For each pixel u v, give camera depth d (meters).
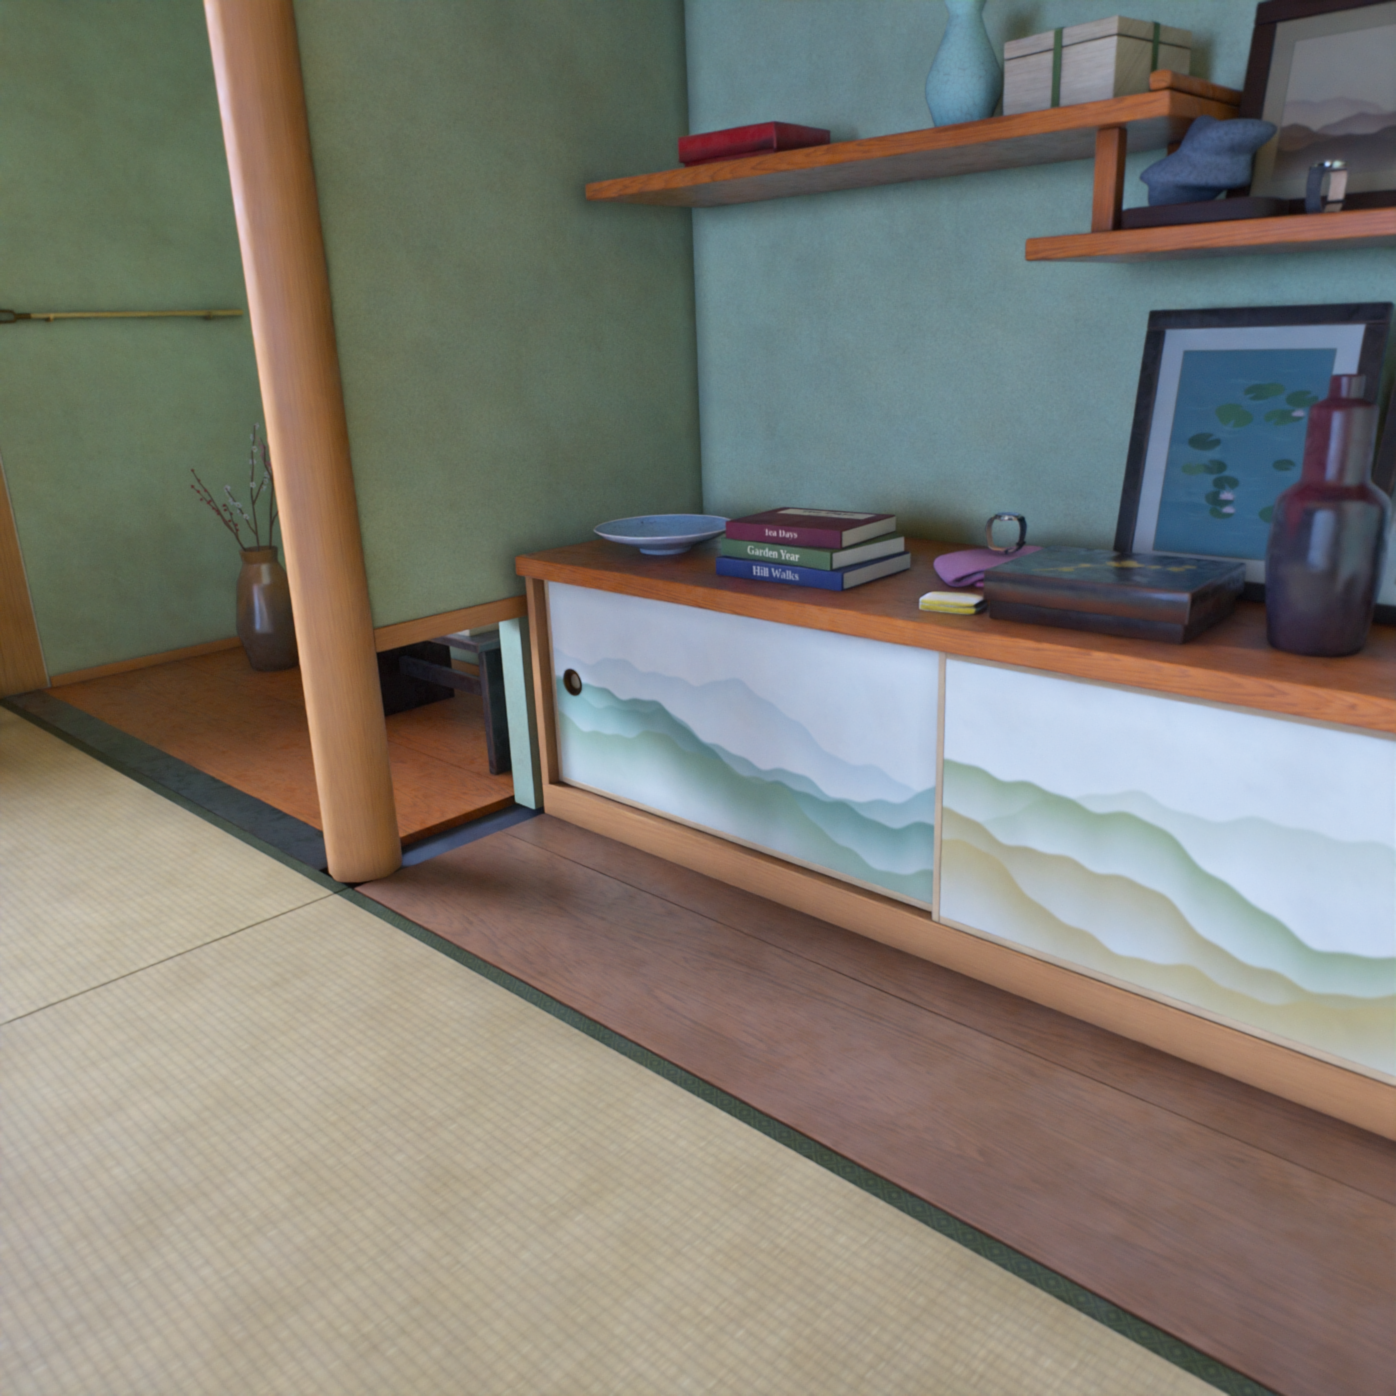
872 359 2.181
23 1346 1.139
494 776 2.558
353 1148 1.400
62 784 2.610
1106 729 1.472
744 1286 1.178
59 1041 1.640
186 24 3.306
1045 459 1.994
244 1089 1.519
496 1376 1.087
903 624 1.615
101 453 3.350
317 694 1.985
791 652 1.832
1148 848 1.472
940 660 1.617
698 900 1.971
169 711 3.099
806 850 1.914
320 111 1.801
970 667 1.588
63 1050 1.618
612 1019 1.640
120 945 1.897
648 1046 1.576
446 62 1.938
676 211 2.359
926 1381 1.065
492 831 2.331
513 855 2.167
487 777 2.555
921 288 2.076
